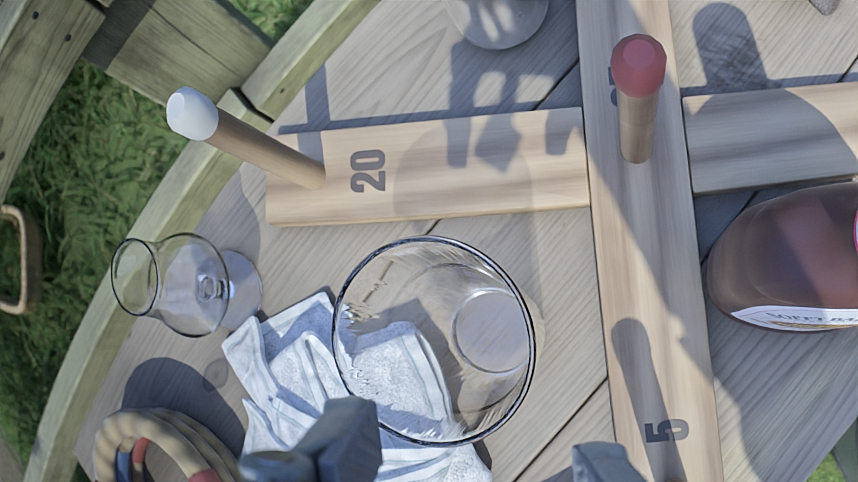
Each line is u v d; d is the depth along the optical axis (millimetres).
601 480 128
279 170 335
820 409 378
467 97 429
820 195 262
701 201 414
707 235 408
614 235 387
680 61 440
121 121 1298
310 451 100
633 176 397
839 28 451
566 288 396
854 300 245
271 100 622
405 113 424
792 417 376
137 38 441
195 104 245
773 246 266
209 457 313
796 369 385
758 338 390
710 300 397
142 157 1309
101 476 272
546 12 436
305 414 317
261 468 84
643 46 254
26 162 1142
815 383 383
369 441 128
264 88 613
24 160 1189
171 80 511
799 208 264
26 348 1073
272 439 316
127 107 1302
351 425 118
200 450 312
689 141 405
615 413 357
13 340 1030
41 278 1028
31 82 308
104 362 532
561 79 438
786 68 441
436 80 431
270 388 332
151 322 369
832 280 245
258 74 617
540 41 441
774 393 381
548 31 443
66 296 1141
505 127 403
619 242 386
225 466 322
